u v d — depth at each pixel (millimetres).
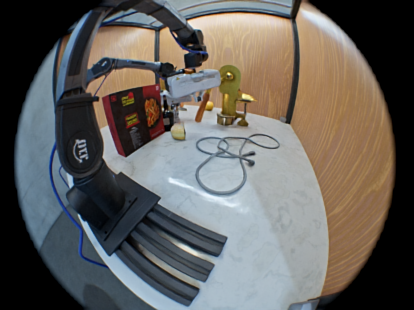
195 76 324
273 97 677
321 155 255
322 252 95
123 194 169
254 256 132
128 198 171
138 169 296
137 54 630
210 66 734
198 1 346
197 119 575
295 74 474
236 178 275
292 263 105
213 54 661
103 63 203
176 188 249
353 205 78
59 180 751
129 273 98
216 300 78
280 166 310
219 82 393
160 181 264
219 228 178
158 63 358
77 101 55
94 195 106
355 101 73
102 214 121
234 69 408
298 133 503
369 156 52
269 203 213
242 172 292
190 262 111
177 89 336
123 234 123
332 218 130
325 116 234
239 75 419
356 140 94
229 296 82
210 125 561
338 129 166
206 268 104
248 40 489
